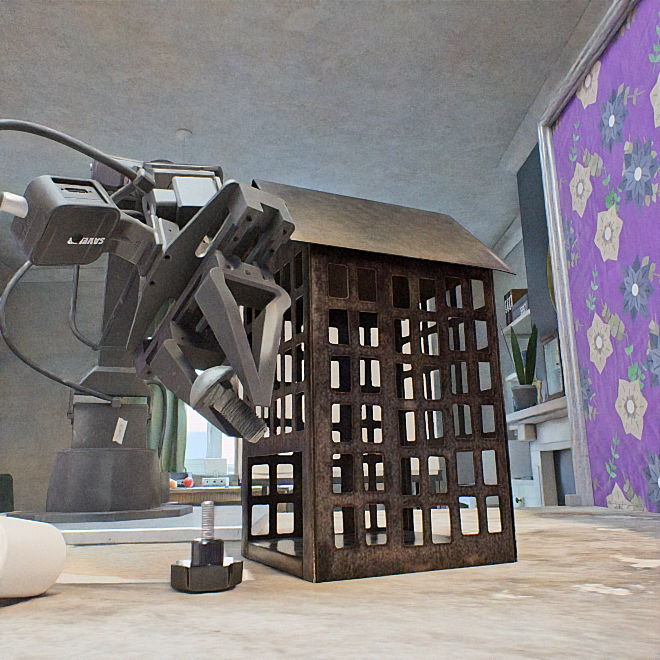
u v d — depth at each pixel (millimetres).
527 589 318
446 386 414
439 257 430
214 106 3027
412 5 2401
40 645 231
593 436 990
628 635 227
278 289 371
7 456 5024
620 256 896
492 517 802
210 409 347
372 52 2664
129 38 2546
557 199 1107
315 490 360
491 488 412
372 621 257
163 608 292
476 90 2947
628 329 876
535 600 291
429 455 397
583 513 836
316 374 376
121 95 2924
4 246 4773
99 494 724
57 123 3141
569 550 464
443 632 237
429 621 255
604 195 941
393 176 3786
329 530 358
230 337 333
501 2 2396
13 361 5199
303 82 2857
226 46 2606
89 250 376
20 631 254
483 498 408
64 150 3401
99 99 2951
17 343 5234
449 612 270
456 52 2676
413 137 3349
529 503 3521
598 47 936
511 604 283
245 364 330
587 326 1005
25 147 3361
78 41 2556
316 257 394
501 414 429
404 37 2577
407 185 3909
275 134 3289
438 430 5105
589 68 977
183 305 387
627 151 872
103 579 380
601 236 953
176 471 4870
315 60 2707
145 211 456
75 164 3555
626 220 877
